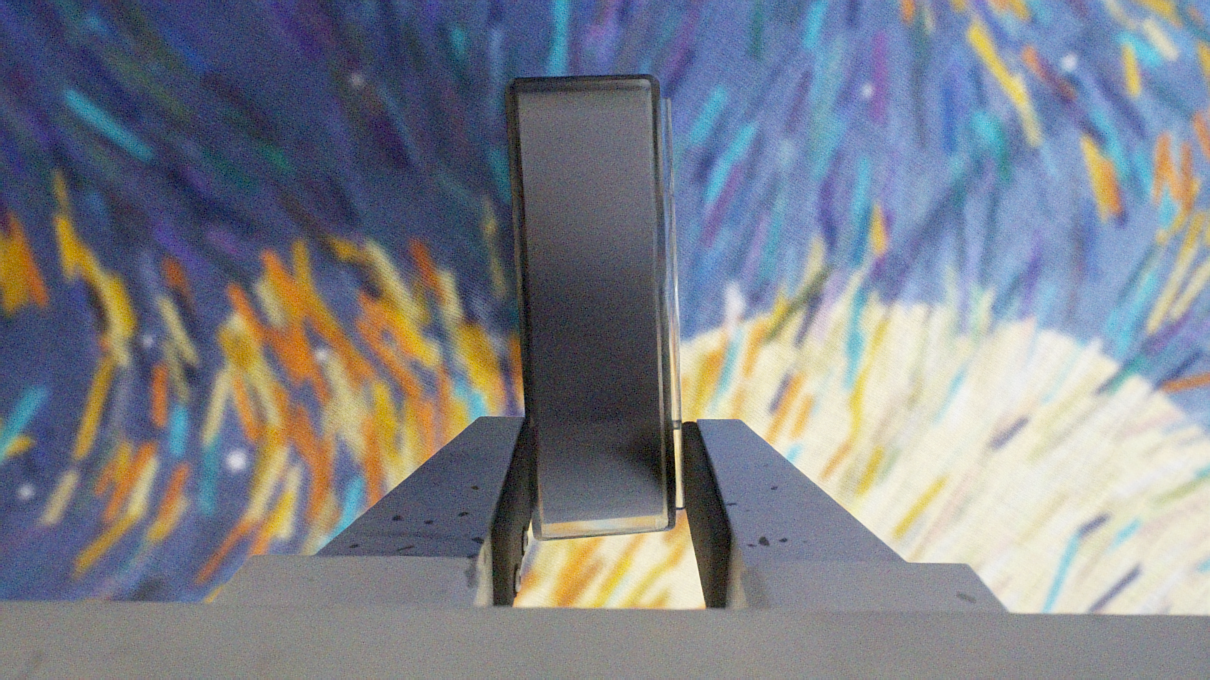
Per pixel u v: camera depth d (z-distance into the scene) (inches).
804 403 7.53
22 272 6.72
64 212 6.69
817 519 3.00
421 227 6.99
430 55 6.81
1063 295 7.65
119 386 6.91
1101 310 7.71
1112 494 7.97
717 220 7.23
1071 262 7.61
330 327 7.02
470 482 3.29
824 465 7.63
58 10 6.49
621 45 6.96
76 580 7.08
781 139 7.20
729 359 7.41
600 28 6.92
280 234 6.88
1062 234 7.57
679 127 7.09
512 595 3.08
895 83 7.23
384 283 7.02
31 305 6.76
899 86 7.24
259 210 6.84
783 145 7.20
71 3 6.49
